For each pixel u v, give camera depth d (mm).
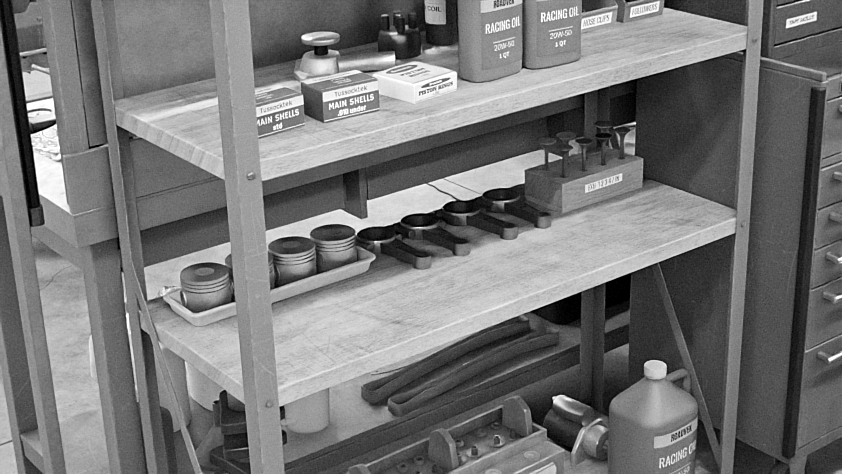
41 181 2436
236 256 2003
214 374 2176
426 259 2474
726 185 2824
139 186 2343
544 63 2333
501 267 2480
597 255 2516
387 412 3020
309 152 2004
